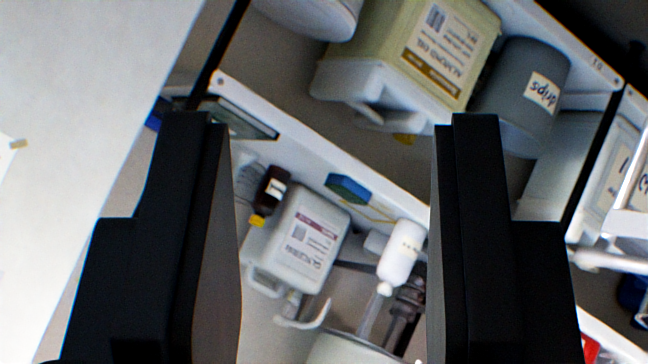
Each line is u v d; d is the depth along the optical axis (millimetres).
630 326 4027
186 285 119
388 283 2898
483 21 2993
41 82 2070
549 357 123
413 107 2913
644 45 3215
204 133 136
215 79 2485
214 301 132
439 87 2942
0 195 2060
